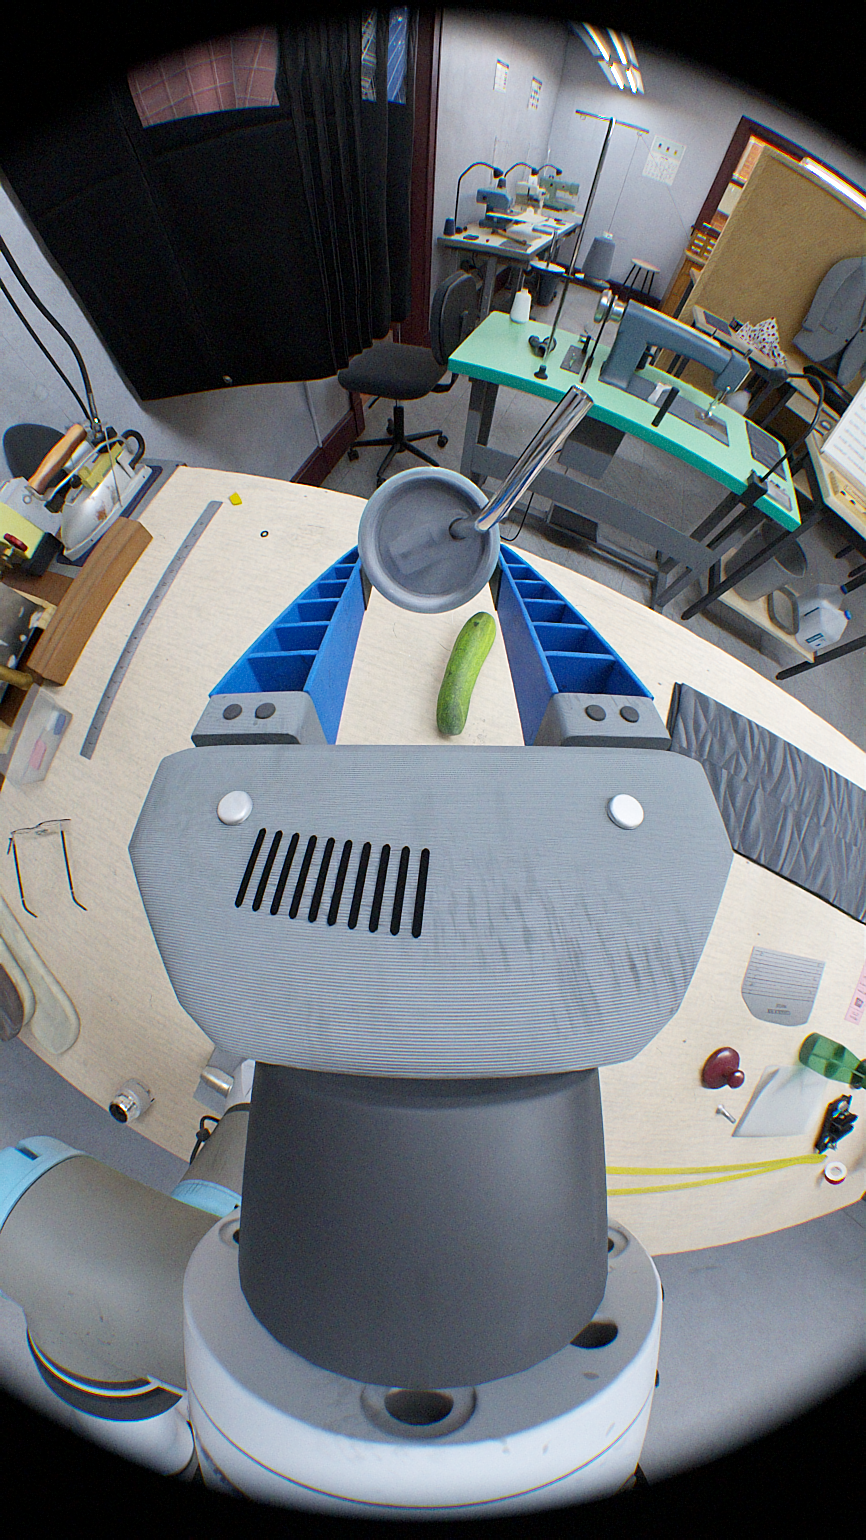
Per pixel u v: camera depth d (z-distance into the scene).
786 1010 0.388
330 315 0.440
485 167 0.762
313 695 0.076
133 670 0.443
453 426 1.609
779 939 0.408
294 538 0.480
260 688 0.091
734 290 0.858
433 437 1.588
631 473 1.606
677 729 0.438
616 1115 0.367
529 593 0.111
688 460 0.733
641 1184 0.343
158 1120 0.345
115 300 0.308
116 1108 0.310
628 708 0.068
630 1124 0.364
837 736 0.463
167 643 0.450
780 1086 0.366
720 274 0.817
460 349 0.741
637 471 1.612
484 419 1.098
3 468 0.385
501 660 0.457
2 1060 0.445
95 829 0.408
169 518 0.486
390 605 0.465
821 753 0.457
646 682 0.460
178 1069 0.362
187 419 0.734
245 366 0.521
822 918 0.414
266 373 0.546
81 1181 0.055
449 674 0.415
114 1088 0.348
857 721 1.434
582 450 0.907
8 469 0.395
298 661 0.084
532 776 0.053
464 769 0.054
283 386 0.971
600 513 1.113
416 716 0.442
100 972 0.377
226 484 0.497
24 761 0.417
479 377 0.759
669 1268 0.421
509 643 0.111
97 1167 0.066
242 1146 0.225
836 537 1.676
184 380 0.532
